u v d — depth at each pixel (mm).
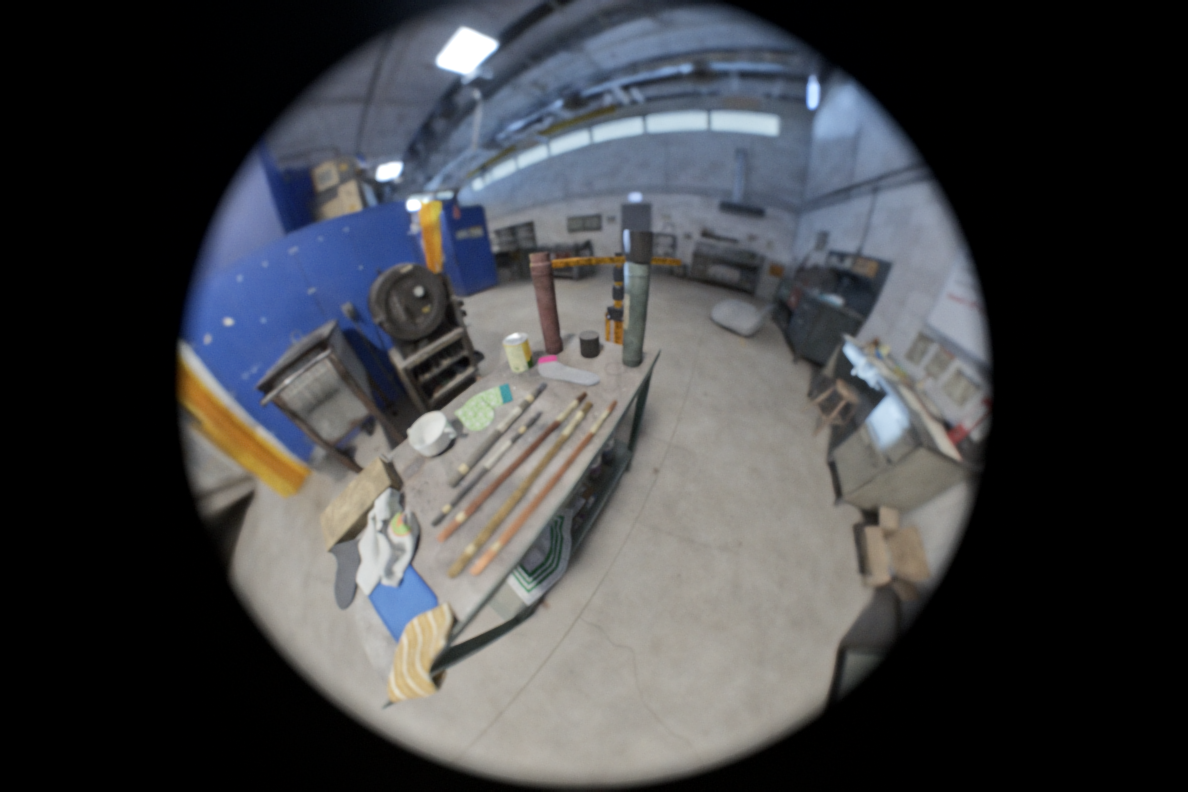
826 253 1717
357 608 112
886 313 734
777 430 1216
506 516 298
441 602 170
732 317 2377
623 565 746
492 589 186
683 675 303
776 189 2428
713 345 2198
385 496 258
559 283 4721
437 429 433
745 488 947
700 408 1476
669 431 1342
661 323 2664
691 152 2903
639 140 3220
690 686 256
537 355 680
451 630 140
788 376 1694
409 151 1862
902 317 548
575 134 3723
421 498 305
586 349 624
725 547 725
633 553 787
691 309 3116
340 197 682
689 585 624
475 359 1717
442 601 172
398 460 368
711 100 1695
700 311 3058
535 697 263
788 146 1582
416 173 3787
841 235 1268
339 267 816
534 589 523
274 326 493
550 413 481
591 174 4478
